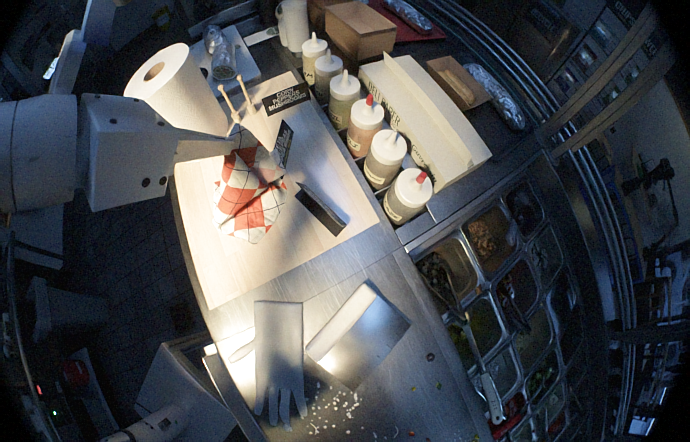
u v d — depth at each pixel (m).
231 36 0.548
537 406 0.342
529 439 0.313
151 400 0.394
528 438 0.319
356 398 0.313
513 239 0.392
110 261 1.135
